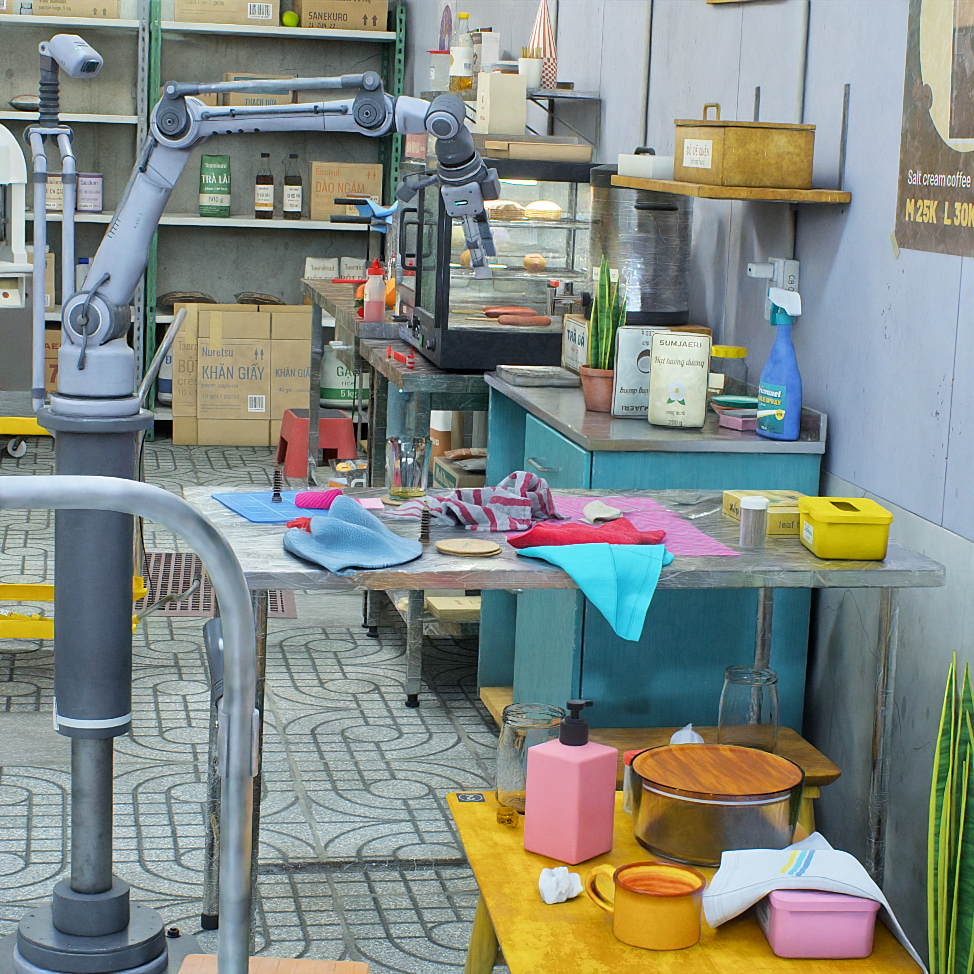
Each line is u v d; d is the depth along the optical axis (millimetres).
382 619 5835
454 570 2919
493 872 2439
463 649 5540
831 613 3891
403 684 5170
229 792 2114
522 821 2623
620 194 4481
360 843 4019
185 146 3023
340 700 5004
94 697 3153
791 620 3927
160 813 4140
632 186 4191
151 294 8689
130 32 8923
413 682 4961
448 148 2963
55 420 3067
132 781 4331
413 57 8760
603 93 5602
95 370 3073
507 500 3228
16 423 4908
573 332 4622
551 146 4820
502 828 2594
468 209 3006
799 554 3127
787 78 4152
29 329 8140
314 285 6732
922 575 3059
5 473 7896
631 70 5321
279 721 4808
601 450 3794
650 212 4474
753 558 3083
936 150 3426
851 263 3804
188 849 3944
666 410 3939
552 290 4564
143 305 9130
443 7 8037
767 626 3660
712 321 4632
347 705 4964
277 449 8337
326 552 2961
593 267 4555
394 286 5938
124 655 3173
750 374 4369
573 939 2246
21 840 3951
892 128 3615
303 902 3702
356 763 4519
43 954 3177
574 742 2483
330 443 8097
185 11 8566
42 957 3179
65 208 3278
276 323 8789
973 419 3282
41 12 8498
